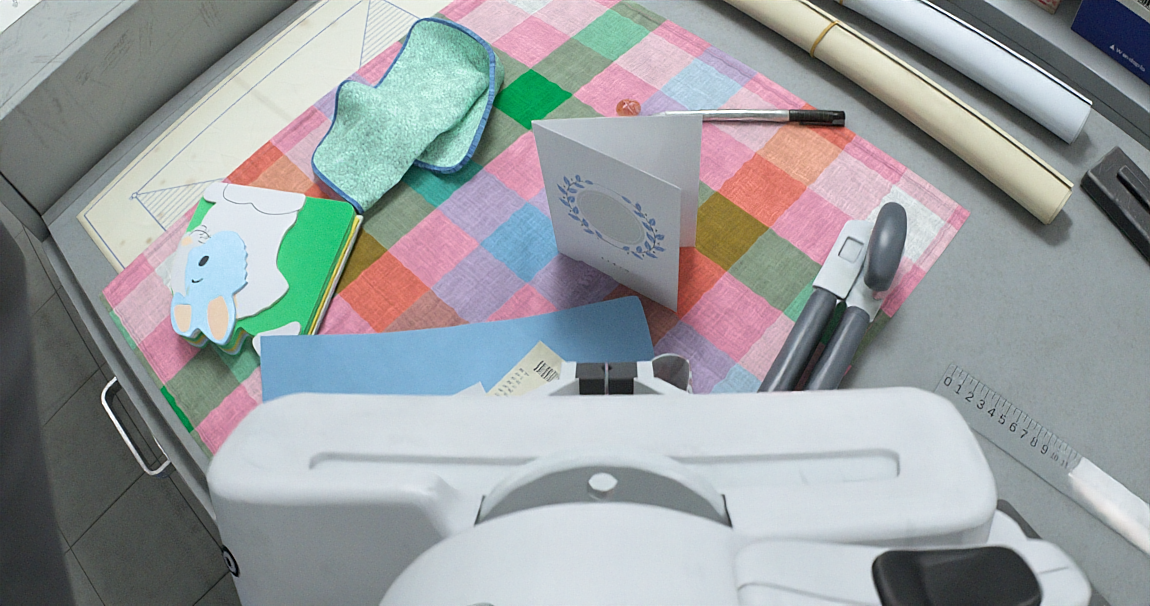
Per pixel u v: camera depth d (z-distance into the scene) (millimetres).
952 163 617
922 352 544
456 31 695
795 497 172
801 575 115
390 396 232
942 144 614
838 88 663
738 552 120
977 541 162
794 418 209
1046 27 740
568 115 671
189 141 710
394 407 223
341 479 167
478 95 677
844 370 514
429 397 230
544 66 701
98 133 702
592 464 166
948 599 113
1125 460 483
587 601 103
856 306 533
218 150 699
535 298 592
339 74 726
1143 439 488
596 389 264
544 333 577
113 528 1460
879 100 654
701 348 562
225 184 648
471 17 742
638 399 225
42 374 1654
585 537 118
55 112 647
